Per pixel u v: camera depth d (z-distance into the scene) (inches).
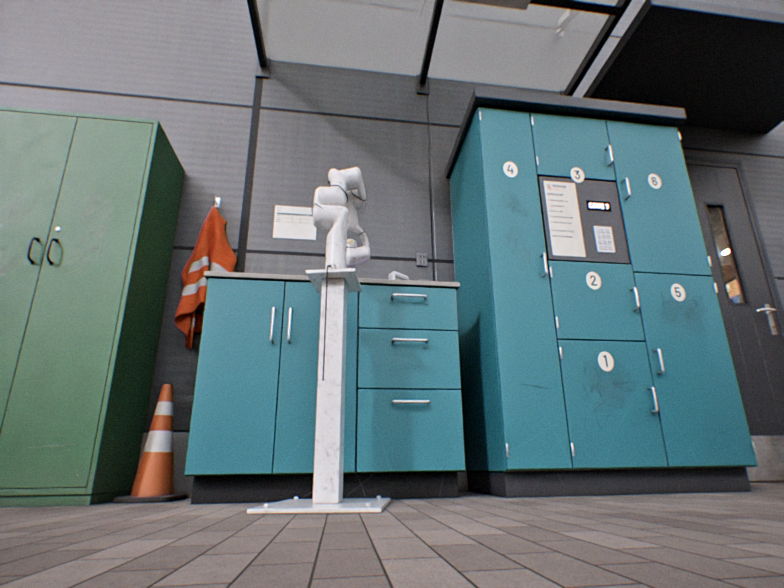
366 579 21.86
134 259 88.23
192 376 99.76
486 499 73.95
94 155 93.08
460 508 58.59
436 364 83.40
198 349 101.68
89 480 75.53
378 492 78.24
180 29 127.17
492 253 88.57
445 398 81.73
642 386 84.61
